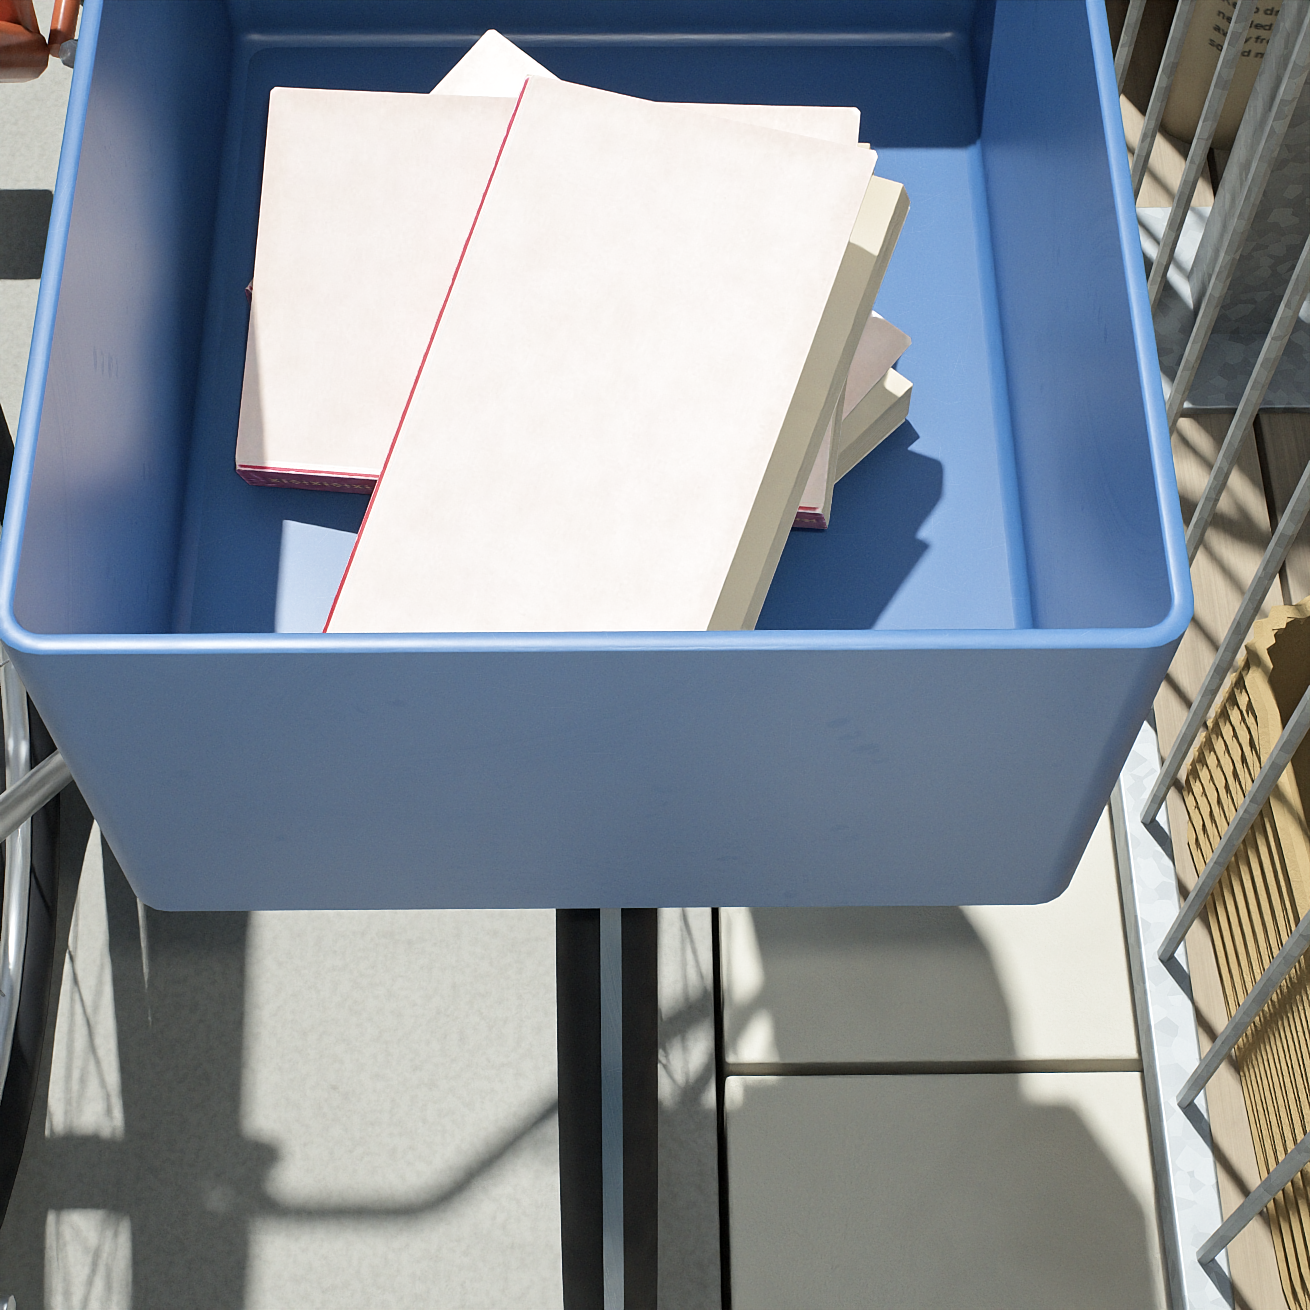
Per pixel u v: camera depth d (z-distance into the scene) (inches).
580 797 25.59
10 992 55.90
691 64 35.77
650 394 28.12
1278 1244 54.00
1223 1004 57.41
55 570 24.33
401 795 25.49
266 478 31.21
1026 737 24.32
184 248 31.58
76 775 25.17
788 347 27.33
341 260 30.86
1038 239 30.00
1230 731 55.38
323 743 24.26
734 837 26.67
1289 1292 53.44
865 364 30.52
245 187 34.45
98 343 26.38
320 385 30.83
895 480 31.91
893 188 28.31
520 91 29.69
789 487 28.34
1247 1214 45.28
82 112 25.82
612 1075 32.00
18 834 57.08
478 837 26.59
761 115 29.66
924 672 22.92
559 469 28.55
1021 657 22.65
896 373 31.72
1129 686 23.26
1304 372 66.69
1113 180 25.46
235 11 35.32
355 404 30.71
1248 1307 53.67
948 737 24.29
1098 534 26.30
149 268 29.24
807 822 26.30
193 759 24.58
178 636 22.43
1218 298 47.31
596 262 28.78
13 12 57.56
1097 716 23.88
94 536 26.13
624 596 27.82
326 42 35.89
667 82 35.57
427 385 29.65
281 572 31.08
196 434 32.08
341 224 30.88
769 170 27.82
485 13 35.58
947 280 33.68
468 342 29.47
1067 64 27.97
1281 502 64.90
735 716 23.78
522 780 25.16
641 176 28.68
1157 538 23.38
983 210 34.22
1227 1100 56.17
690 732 24.11
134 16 28.43
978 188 34.48
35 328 24.30
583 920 33.08
